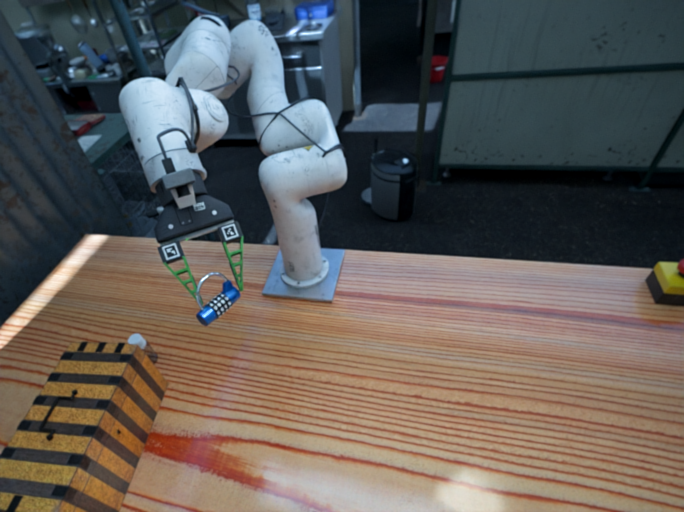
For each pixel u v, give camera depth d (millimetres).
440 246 2211
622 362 694
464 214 2363
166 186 434
